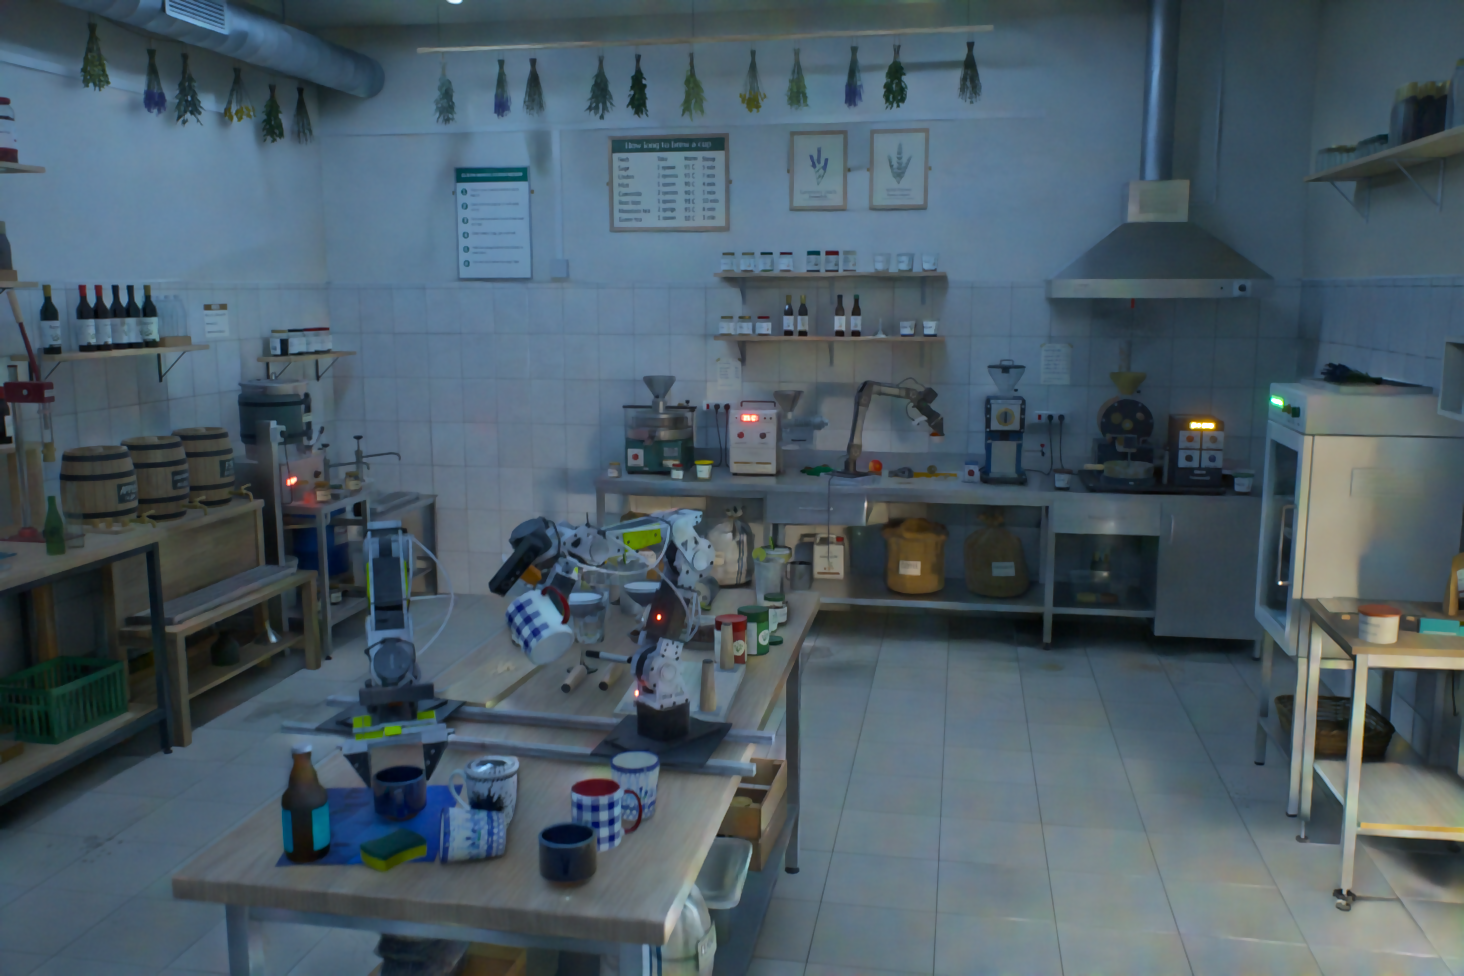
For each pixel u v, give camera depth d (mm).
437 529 7253
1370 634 3447
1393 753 4254
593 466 7016
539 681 2911
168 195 5693
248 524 5724
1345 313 5453
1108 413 6141
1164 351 6352
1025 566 6281
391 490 7268
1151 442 6435
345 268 7104
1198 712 5230
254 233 6389
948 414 6604
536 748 2437
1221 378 6322
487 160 6850
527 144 6795
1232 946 3374
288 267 6719
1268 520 4475
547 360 6967
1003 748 4827
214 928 3480
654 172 6682
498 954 2498
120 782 4512
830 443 6746
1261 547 4515
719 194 6636
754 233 6643
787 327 6483
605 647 3186
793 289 6652
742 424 6451
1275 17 6016
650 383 6534
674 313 6792
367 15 6572
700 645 3155
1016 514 6620
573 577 2125
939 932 3451
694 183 6652
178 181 5763
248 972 2023
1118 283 5866
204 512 5267
